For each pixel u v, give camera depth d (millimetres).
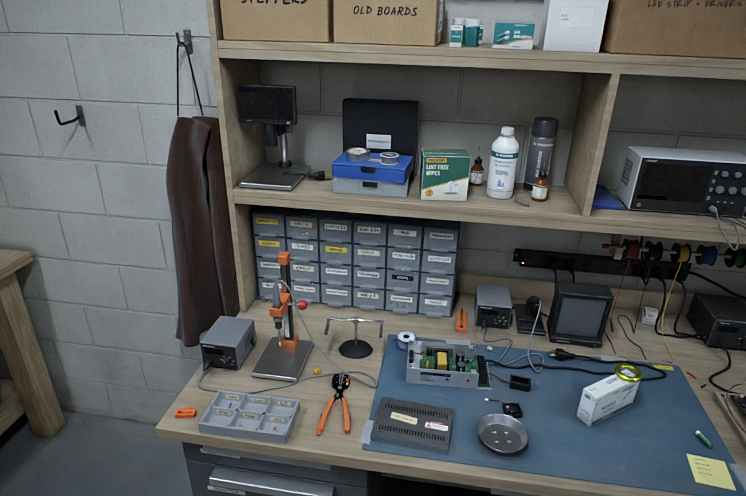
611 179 1462
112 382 2173
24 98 1657
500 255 1622
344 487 1173
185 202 1639
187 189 1638
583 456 1065
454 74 1407
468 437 1108
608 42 1112
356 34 1167
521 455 1065
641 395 1238
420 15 1121
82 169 1735
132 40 1512
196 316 1797
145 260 1859
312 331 1459
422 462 1047
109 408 2249
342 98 1486
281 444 1083
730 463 1052
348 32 1169
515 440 1091
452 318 1534
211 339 1283
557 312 1396
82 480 1969
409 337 1388
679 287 1571
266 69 1485
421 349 1356
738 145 1367
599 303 1365
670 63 1067
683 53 1068
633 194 1259
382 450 1071
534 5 1302
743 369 1337
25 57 1590
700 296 1491
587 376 1299
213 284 1799
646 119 1377
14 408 2048
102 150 1690
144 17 1476
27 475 1982
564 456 1065
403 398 1215
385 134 1419
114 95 1598
